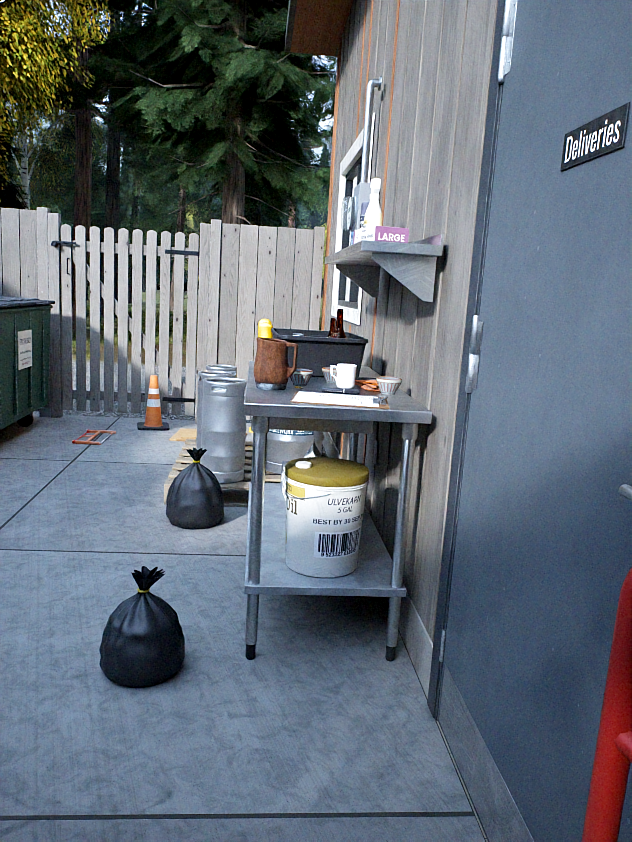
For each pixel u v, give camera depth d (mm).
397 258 2219
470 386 1873
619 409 1118
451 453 2059
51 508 3769
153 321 6125
